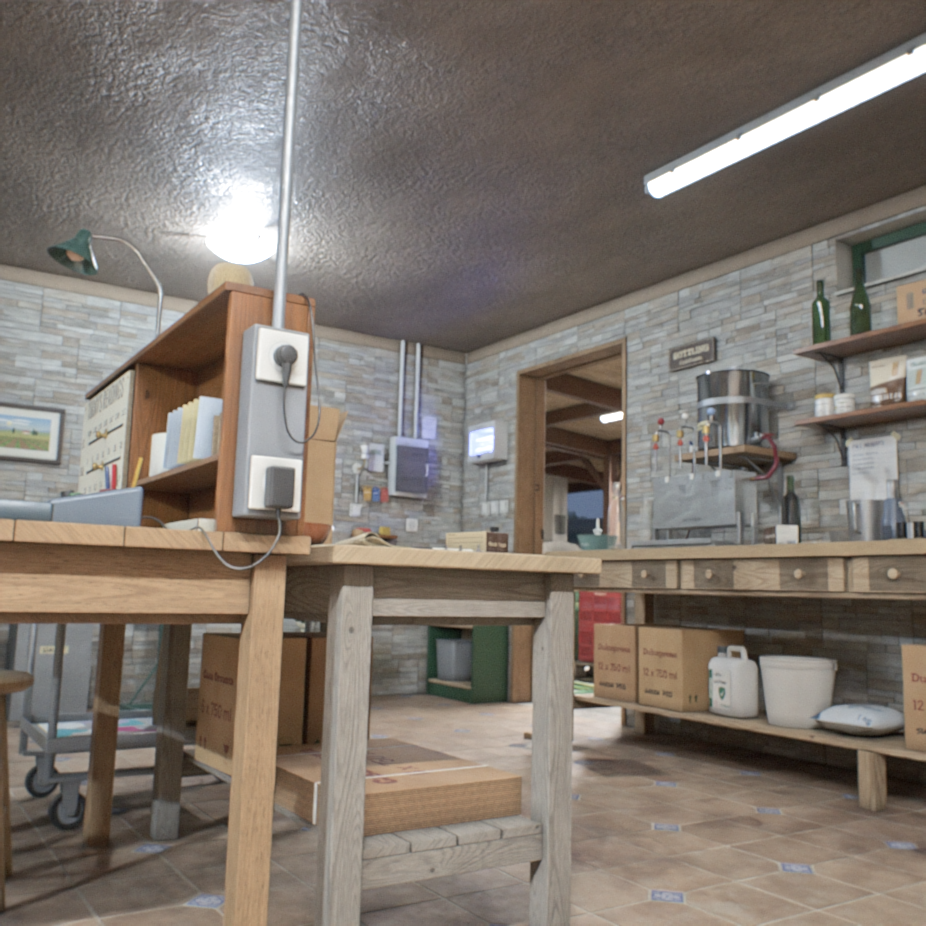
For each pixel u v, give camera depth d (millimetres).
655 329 4846
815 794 3191
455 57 2851
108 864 2193
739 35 2701
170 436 1736
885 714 3187
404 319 5640
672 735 4451
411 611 1695
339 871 1549
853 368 3834
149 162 3620
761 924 1909
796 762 3806
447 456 6238
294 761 1976
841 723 3186
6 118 3303
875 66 2788
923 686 2936
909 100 3027
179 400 2092
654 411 4790
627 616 4817
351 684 1595
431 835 1694
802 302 4083
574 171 3600
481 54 2831
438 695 5814
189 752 2460
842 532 3524
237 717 1513
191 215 4131
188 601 1463
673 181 3503
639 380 4915
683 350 4631
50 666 4454
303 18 2675
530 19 2652
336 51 2836
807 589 3171
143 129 3357
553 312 5420
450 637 6041
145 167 3665
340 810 1560
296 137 3387
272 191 3857
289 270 4818
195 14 2670
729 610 4252
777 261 4214
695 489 3908
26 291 4893
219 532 1456
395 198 3894
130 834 2457
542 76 2943
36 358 4889
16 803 2762
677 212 3960
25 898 1944
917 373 3458
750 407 3966
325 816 1576
